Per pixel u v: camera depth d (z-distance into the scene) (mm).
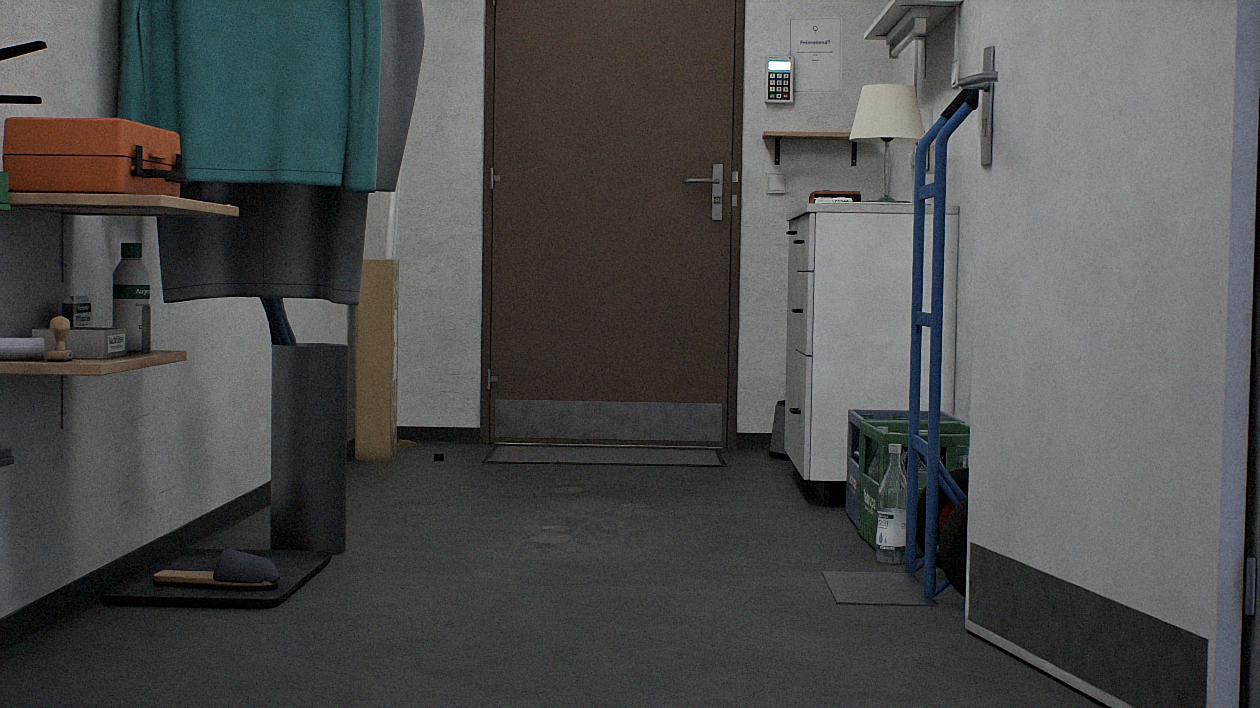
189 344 4183
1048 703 2814
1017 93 3140
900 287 5129
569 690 2847
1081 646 2862
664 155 6809
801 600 3674
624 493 5417
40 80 3172
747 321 6843
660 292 6835
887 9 5304
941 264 3631
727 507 5130
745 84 6801
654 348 6845
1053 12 2992
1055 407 2971
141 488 3823
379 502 5111
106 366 2894
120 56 3565
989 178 3266
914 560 3962
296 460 4104
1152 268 2635
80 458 3424
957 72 5155
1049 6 3008
